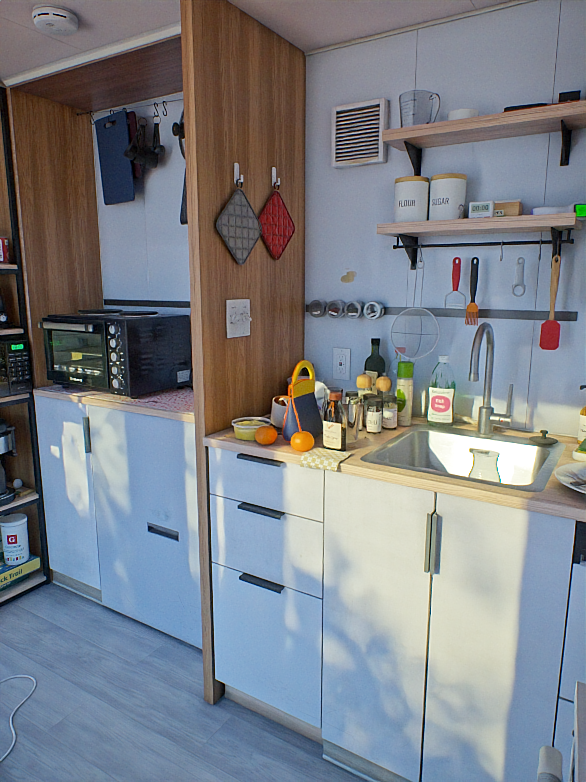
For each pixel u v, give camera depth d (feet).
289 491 5.064
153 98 7.553
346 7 5.264
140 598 7.442
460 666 4.451
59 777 5.201
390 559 4.628
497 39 5.277
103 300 8.736
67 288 8.186
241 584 5.570
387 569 4.658
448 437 5.591
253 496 5.299
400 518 4.517
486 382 5.435
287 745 5.564
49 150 7.723
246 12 5.366
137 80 6.892
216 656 5.935
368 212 6.229
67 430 7.684
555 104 4.740
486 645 4.306
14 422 8.373
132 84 7.032
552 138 5.172
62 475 7.917
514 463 5.284
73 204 8.127
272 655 5.506
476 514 4.177
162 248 7.931
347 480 4.722
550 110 4.704
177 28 5.592
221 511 5.551
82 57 6.335
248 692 5.769
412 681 4.708
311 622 5.178
